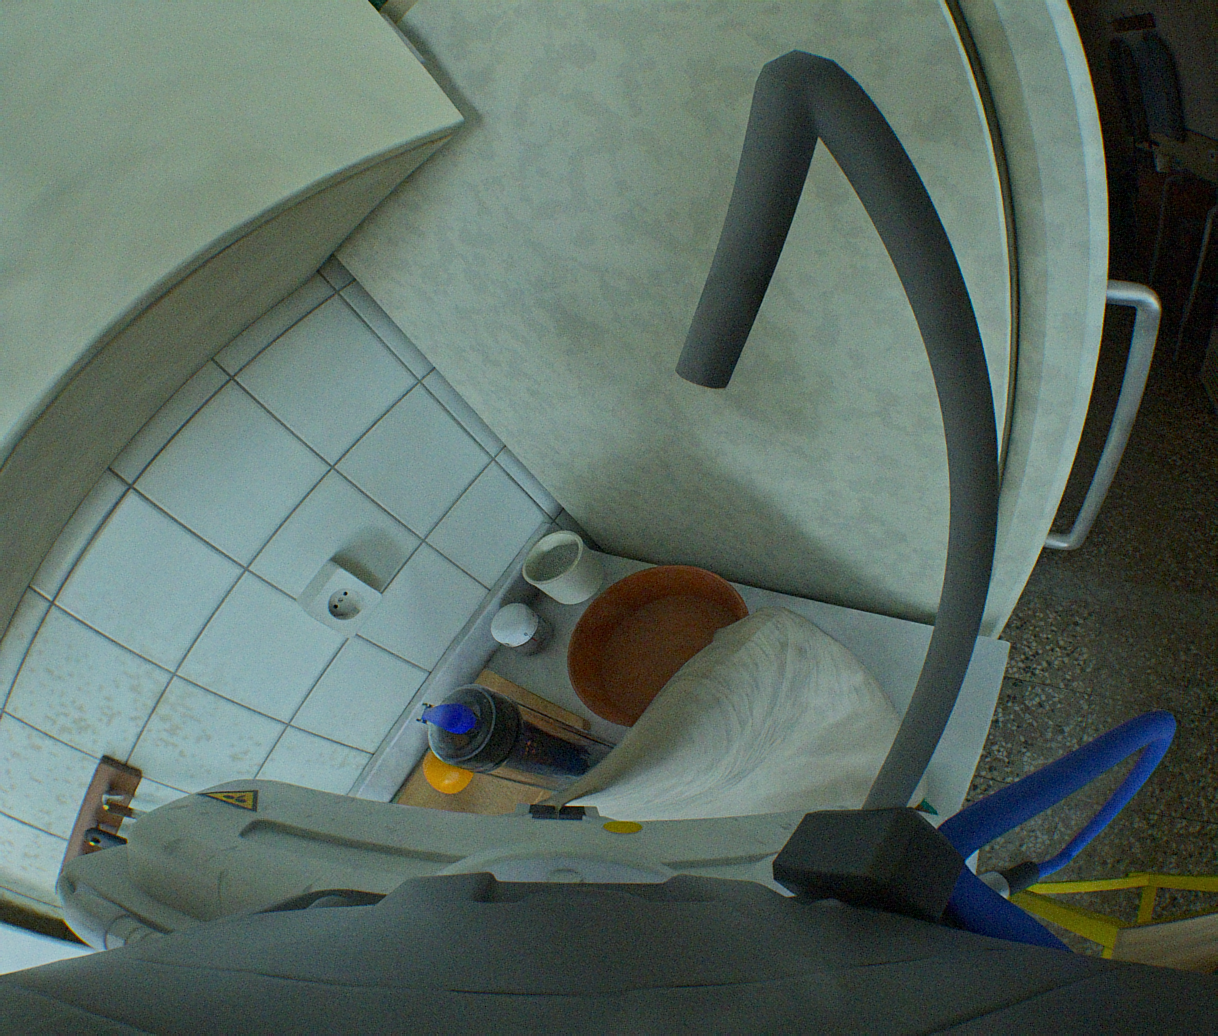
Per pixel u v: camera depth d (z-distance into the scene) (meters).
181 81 0.064
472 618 0.612
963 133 0.101
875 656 0.405
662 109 0.150
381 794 0.516
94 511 0.266
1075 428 0.182
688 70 0.127
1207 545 0.751
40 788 0.197
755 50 0.107
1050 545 0.291
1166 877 0.318
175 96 0.067
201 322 0.188
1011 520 0.263
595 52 0.129
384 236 0.306
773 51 0.105
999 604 0.345
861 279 0.189
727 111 0.140
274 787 0.100
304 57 0.094
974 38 0.065
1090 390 0.163
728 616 0.507
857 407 0.263
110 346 0.102
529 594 0.665
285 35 0.081
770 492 0.388
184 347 0.203
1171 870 0.380
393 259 0.329
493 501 0.618
